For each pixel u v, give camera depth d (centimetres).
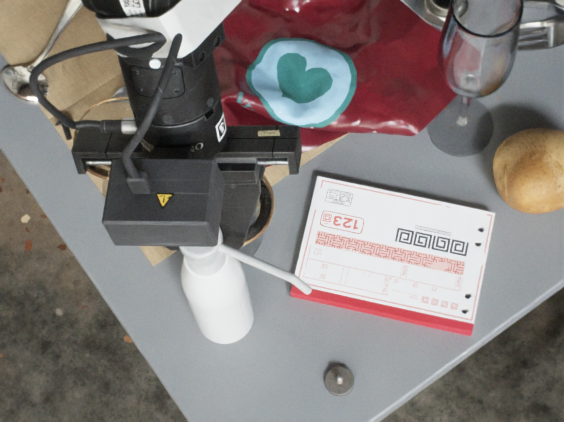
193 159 77.4
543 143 103.7
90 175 110.0
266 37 112.9
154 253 107.2
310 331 104.7
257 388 103.2
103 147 83.4
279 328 104.9
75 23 115.5
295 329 104.9
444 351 103.6
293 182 109.6
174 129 78.8
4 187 189.7
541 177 102.3
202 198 75.9
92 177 109.9
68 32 115.2
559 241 106.6
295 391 103.0
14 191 189.4
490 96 111.7
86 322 181.6
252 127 83.2
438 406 175.0
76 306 182.5
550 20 113.6
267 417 102.3
